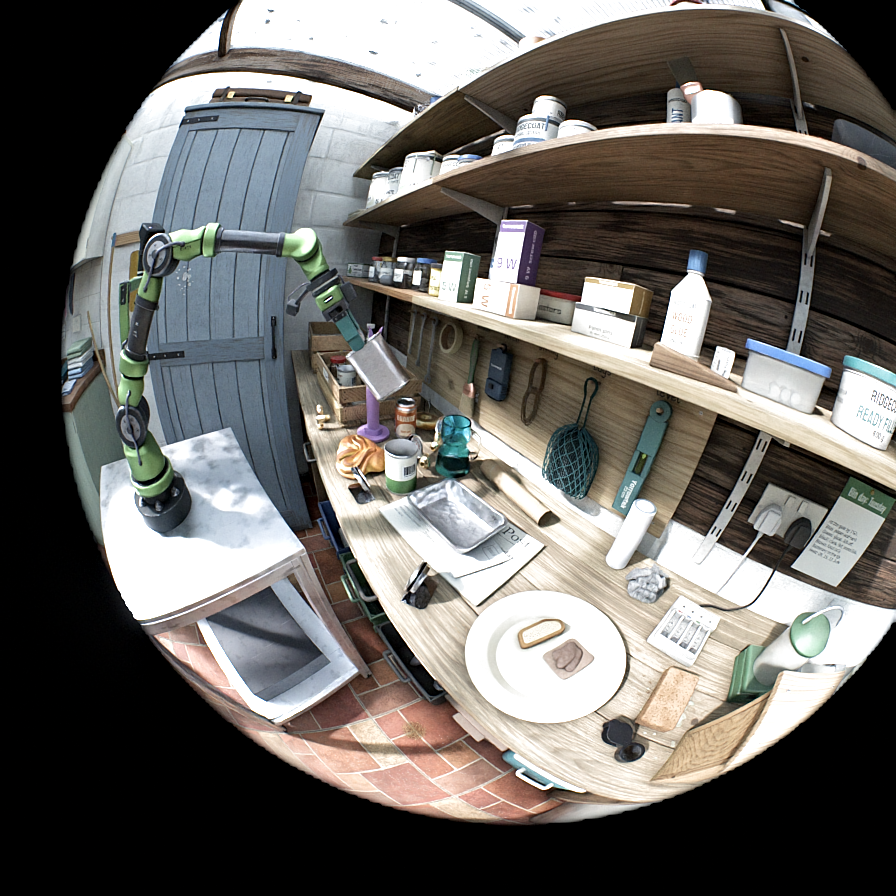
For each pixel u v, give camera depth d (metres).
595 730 0.168
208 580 0.210
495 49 0.666
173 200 0.420
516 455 0.833
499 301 0.540
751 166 0.234
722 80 0.288
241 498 0.421
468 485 0.696
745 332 0.410
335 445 0.713
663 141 0.270
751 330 0.402
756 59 0.181
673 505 0.497
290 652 0.437
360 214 1.077
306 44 0.457
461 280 0.653
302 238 0.419
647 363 0.336
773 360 0.376
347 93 0.913
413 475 0.614
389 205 0.873
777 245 0.346
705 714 0.145
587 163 0.400
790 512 0.329
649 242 0.523
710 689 0.191
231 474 0.465
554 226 0.684
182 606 0.120
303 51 0.495
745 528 0.398
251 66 0.373
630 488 0.523
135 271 0.487
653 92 0.422
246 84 0.536
